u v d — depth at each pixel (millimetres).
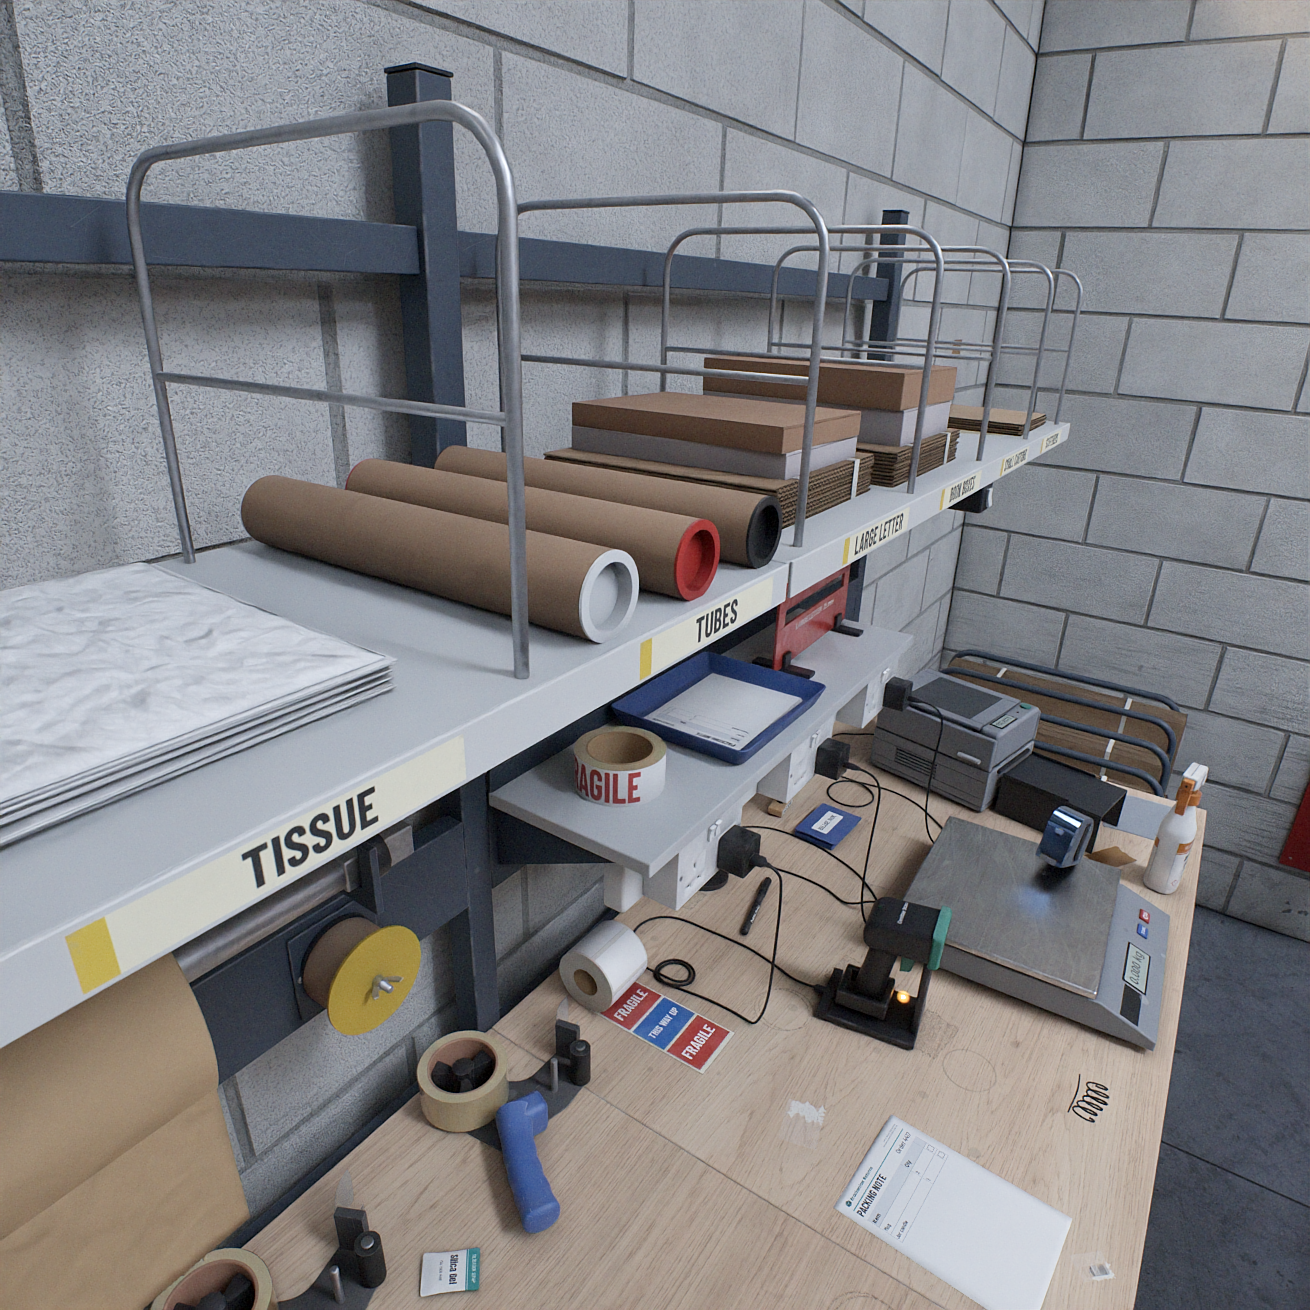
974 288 2317
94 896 272
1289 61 2012
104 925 267
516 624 428
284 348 722
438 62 774
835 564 727
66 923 258
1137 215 2292
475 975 1050
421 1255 829
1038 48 2322
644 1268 825
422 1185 897
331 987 766
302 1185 922
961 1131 977
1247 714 2511
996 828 1565
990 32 1961
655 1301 797
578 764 972
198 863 291
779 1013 1140
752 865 1026
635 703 1176
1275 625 2401
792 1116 992
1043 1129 981
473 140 829
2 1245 355
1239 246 2189
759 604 618
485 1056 1009
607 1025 1112
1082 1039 1107
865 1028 1104
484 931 1043
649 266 1014
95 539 632
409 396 801
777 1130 974
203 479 691
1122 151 2266
